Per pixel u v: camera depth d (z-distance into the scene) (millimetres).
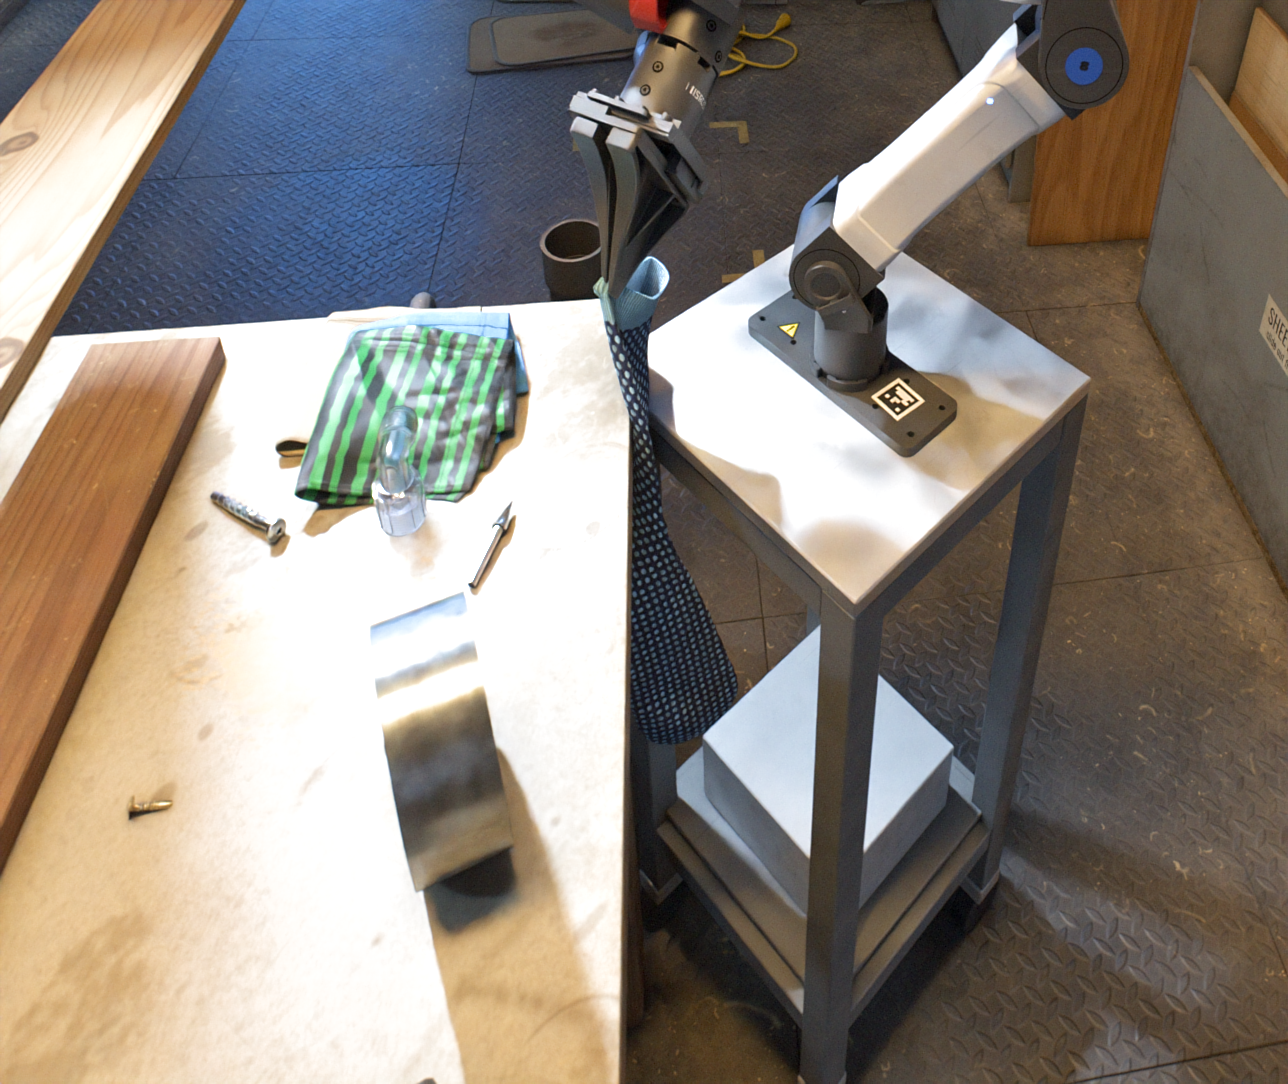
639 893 1300
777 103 2938
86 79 1138
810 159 2742
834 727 890
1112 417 2120
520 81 2945
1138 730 1630
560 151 2703
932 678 1675
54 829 597
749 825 1229
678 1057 1284
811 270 892
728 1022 1314
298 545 744
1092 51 781
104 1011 535
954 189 868
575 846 606
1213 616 1789
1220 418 2023
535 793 627
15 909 566
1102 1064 1303
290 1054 526
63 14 3073
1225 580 1845
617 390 872
